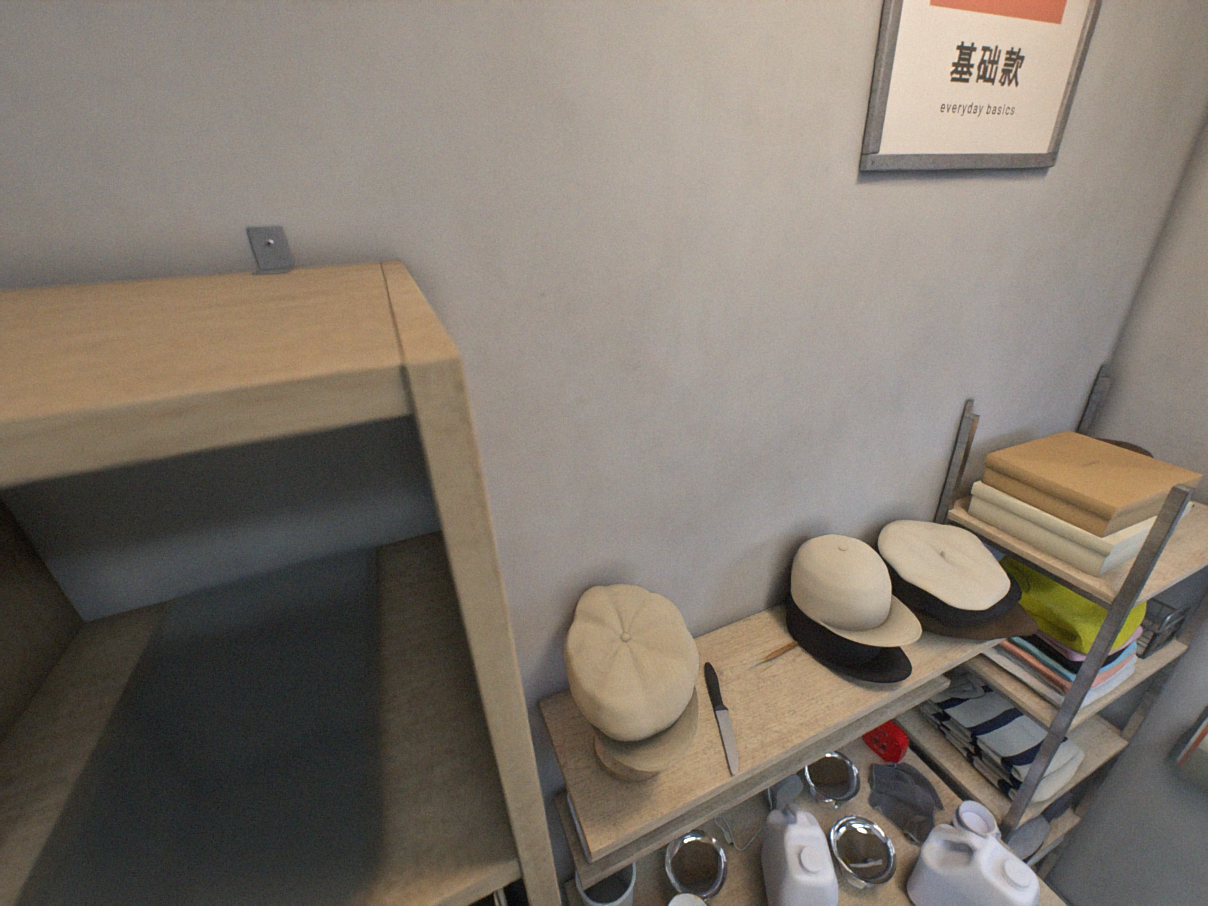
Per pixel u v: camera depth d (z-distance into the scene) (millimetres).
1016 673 1192
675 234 694
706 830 1289
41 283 460
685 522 913
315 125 496
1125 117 982
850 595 911
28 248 449
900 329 950
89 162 444
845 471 1046
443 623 550
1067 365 1245
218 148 474
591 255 657
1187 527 1130
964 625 1009
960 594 928
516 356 668
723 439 874
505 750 299
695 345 776
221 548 602
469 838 363
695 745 845
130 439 169
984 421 1189
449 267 594
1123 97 958
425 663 503
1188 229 1151
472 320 627
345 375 189
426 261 582
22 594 499
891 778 1374
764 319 811
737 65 641
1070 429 1379
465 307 618
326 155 509
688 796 773
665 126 633
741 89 655
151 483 548
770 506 992
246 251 512
